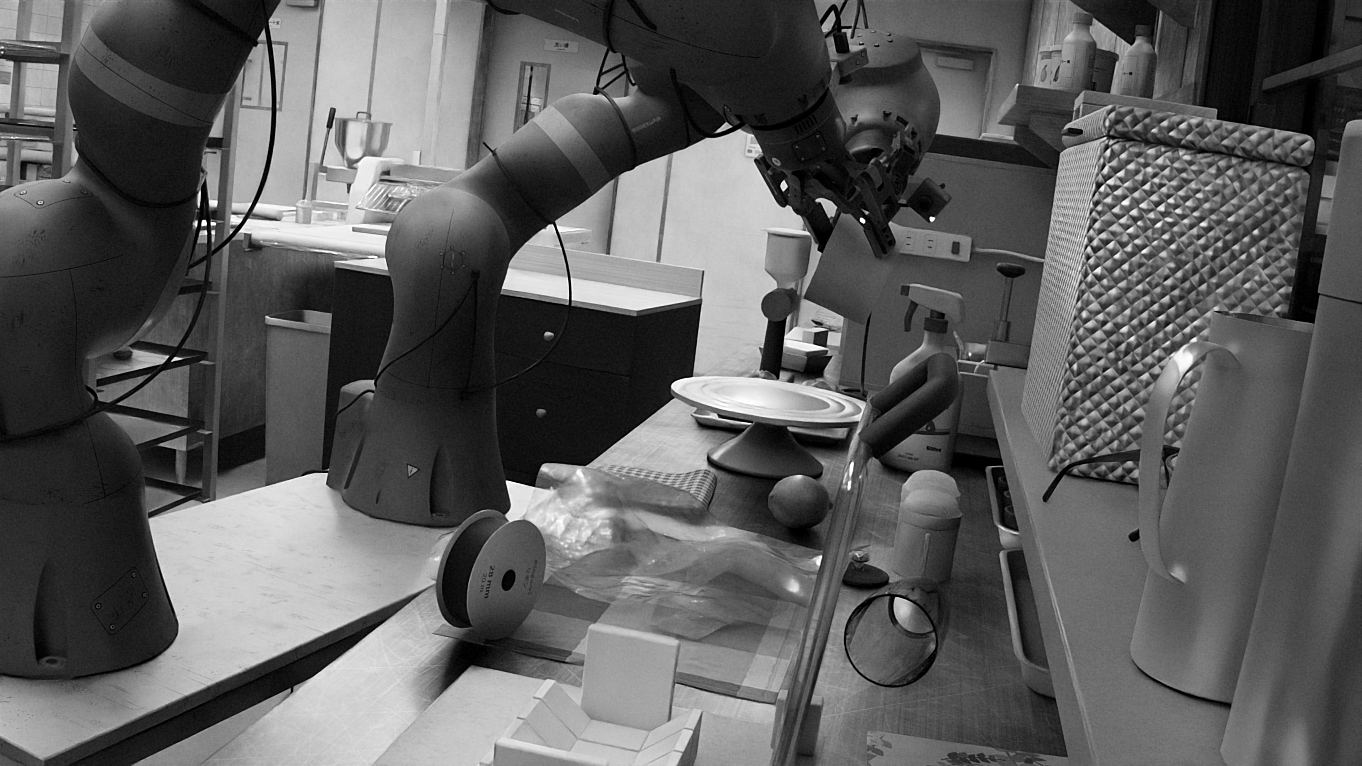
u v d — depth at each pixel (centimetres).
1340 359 49.3
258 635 121.7
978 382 198.5
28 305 99.2
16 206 100.6
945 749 87.4
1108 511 101.1
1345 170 49.6
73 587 106.0
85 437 105.9
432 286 159.2
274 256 434.0
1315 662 49.8
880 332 239.7
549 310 312.8
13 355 99.7
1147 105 139.3
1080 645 68.6
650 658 78.0
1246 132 105.8
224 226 256.4
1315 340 51.4
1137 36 179.7
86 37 96.9
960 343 219.3
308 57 718.5
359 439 172.4
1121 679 63.9
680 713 84.1
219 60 99.3
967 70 648.3
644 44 90.4
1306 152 105.0
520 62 694.3
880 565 130.3
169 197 105.4
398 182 489.5
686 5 87.5
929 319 172.4
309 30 715.9
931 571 126.2
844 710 92.8
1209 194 107.2
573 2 90.1
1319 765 49.9
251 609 128.0
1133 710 59.9
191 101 99.1
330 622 127.8
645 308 310.2
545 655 96.2
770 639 105.5
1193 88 169.7
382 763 71.6
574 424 314.3
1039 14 553.6
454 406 165.9
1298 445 51.7
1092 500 104.4
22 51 196.9
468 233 160.4
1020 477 110.6
